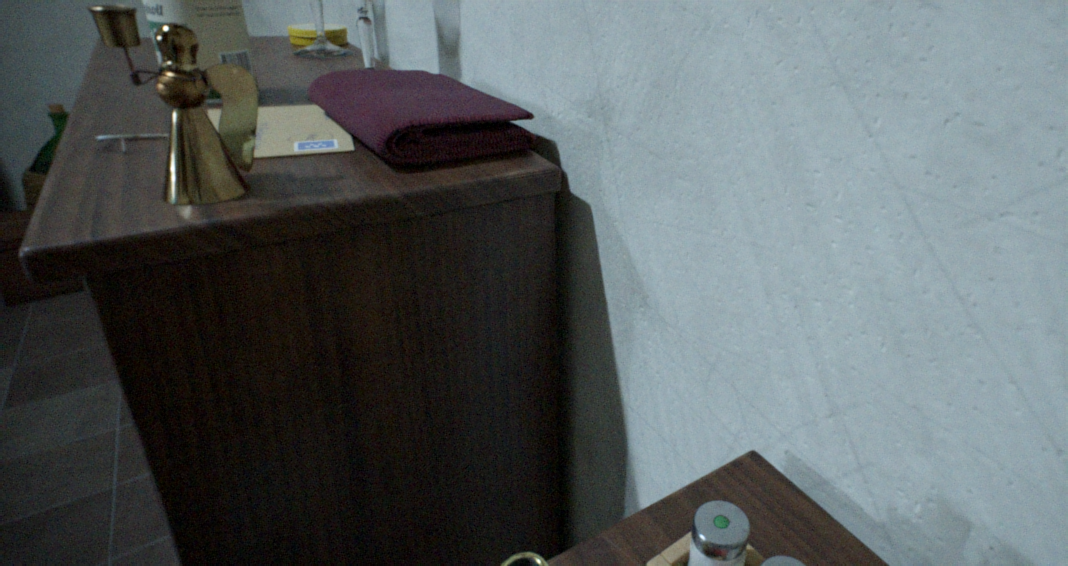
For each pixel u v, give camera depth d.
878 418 0.312
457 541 0.572
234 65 0.391
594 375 0.560
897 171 0.277
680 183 0.405
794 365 0.353
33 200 2.052
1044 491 0.252
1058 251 0.230
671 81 0.392
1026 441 0.254
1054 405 0.242
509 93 0.589
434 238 0.456
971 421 0.272
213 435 0.410
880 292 0.297
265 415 0.426
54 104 2.063
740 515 0.247
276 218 0.377
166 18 0.552
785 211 0.336
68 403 1.487
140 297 0.359
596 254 0.513
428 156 0.466
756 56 0.331
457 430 0.529
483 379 0.527
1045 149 0.227
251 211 0.373
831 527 0.313
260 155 0.461
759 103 0.336
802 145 0.318
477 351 0.513
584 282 0.540
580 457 0.622
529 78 0.550
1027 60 0.226
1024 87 0.228
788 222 0.336
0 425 1.415
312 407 0.444
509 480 0.585
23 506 1.227
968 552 0.286
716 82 0.360
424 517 0.539
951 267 0.265
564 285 0.573
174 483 0.406
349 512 0.493
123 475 1.305
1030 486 0.256
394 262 0.444
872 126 0.283
